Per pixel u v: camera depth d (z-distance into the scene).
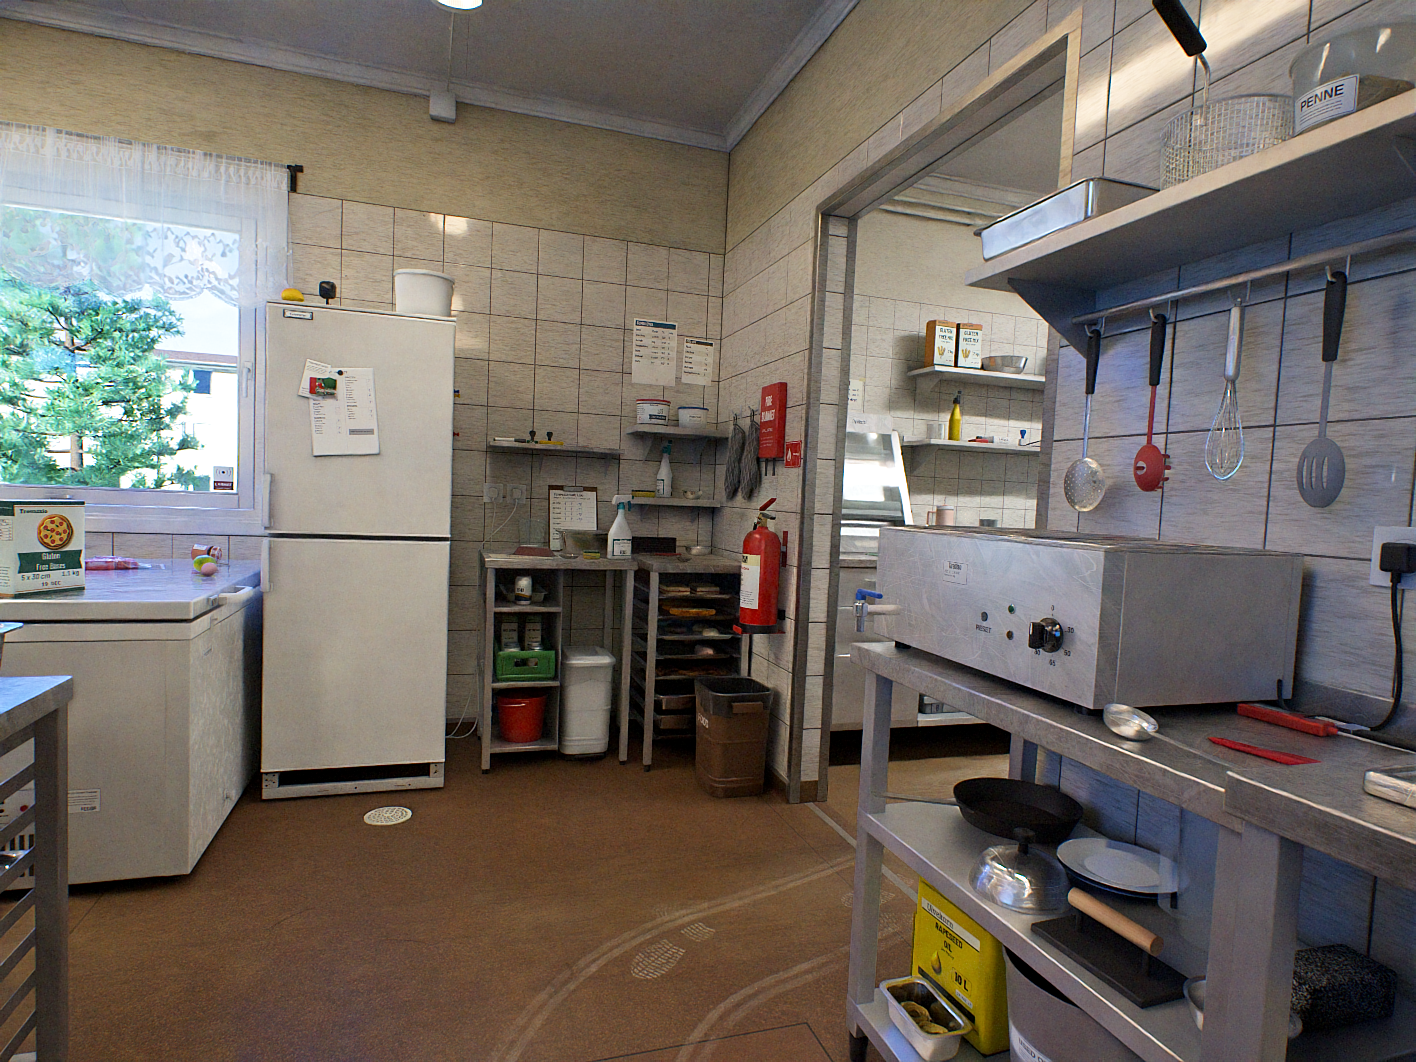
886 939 2.086
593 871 2.386
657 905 2.206
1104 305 1.603
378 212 3.354
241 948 1.920
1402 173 1.020
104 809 2.119
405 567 2.851
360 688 2.833
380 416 2.790
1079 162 1.676
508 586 3.553
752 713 3.005
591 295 3.653
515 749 3.180
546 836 2.612
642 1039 1.663
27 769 1.289
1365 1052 0.932
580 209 3.615
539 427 3.622
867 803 1.580
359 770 3.129
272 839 2.502
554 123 3.554
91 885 2.178
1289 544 1.241
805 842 2.654
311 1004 1.727
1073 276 1.530
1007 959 1.275
